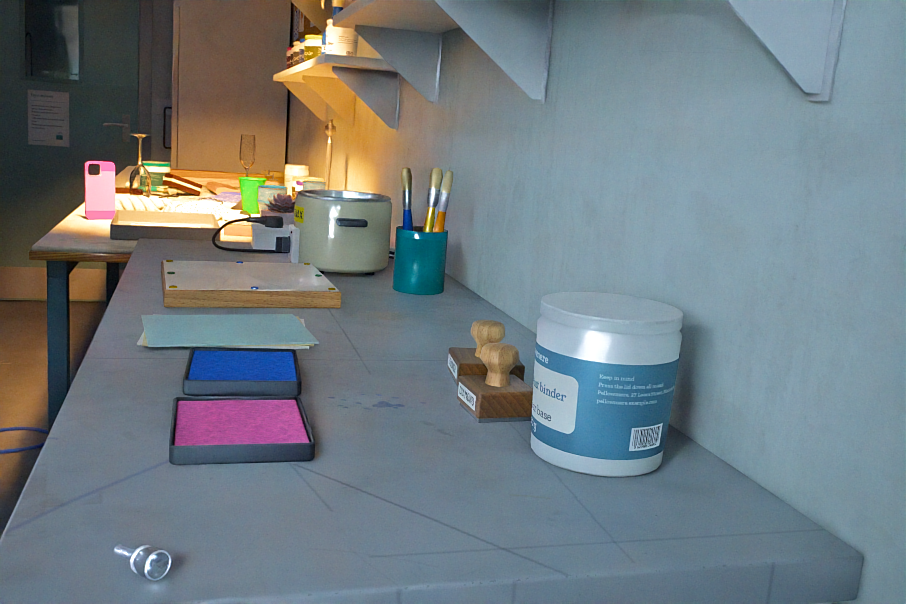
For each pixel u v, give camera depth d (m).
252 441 0.702
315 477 0.676
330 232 1.510
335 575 0.534
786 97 0.714
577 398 0.711
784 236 0.713
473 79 1.533
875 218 0.618
